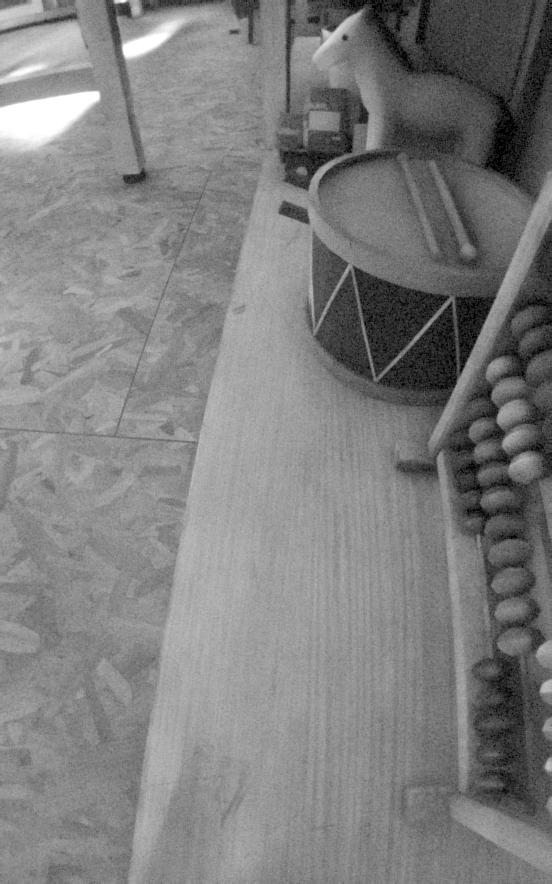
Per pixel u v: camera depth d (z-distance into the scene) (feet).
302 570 0.944
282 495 1.040
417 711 0.781
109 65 1.904
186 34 5.158
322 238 0.947
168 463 1.465
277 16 1.492
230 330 1.327
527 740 0.515
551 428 0.520
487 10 2.009
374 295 0.940
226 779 0.723
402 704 0.790
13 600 1.216
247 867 0.634
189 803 0.698
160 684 0.819
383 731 0.765
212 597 0.916
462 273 0.813
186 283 1.953
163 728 0.773
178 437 1.518
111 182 2.542
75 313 1.875
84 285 1.979
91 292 1.948
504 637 0.592
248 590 0.923
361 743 0.754
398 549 0.963
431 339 0.979
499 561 0.656
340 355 1.162
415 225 0.935
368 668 0.831
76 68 1.919
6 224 2.353
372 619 0.884
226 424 1.148
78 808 0.918
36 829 0.879
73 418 1.570
